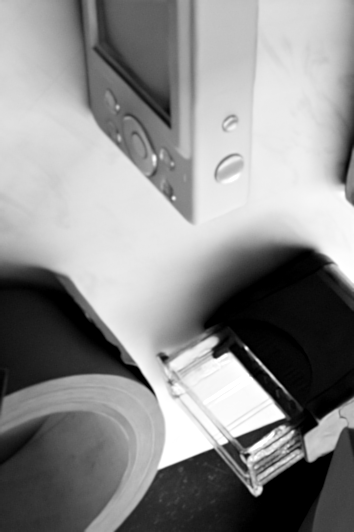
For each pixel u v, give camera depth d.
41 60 0.400
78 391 0.440
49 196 0.438
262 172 0.496
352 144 0.518
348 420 0.519
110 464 0.494
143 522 2.420
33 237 0.446
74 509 0.502
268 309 0.531
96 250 0.469
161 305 0.512
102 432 0.494
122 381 0.450
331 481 0.210
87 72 0.414
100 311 0.492
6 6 0.381
